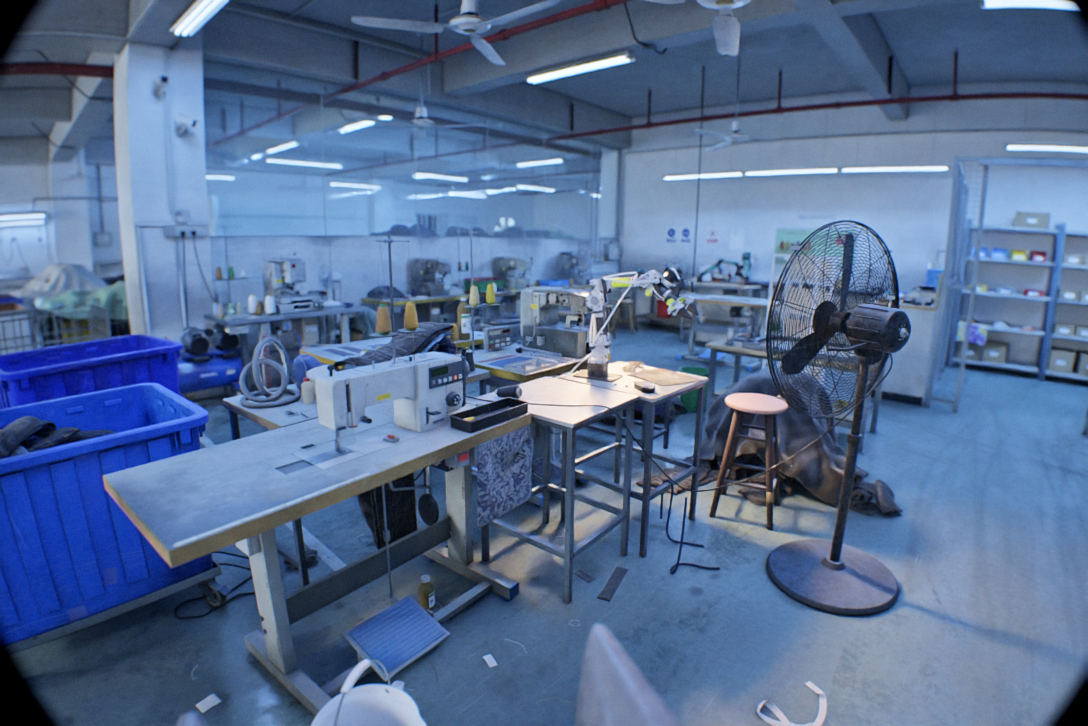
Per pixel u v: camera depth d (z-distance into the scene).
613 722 0.759
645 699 0.765
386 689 1.303
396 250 6.114
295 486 1.357
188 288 4.404
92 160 9.382
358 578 1.848
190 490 1.304
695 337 6.658
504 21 3.066
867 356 1.994
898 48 5.133
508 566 2.309
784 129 7.463
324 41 4.953
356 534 2.531
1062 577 2.061
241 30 4.363
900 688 1.583
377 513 2.015
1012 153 5.746
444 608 1.945
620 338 7.863
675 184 8.683
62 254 9.210
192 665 1.636
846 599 2.007
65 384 2.533
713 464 3.307
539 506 2.838
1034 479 3.078
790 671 1.697
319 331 5.260
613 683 0.812
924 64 5.509
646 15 4.353
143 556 1.712
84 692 1.426
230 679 1.597
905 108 6.277
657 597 2.109
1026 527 2.518
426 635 1.767
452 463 1.722
